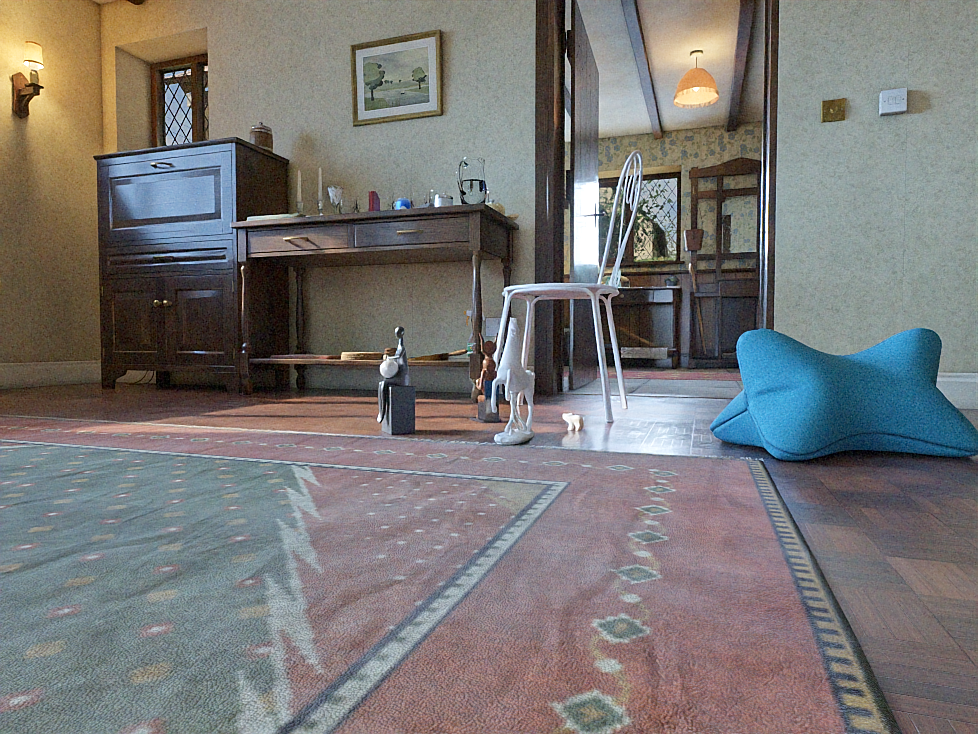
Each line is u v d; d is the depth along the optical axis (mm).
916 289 2351
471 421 1924
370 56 3087
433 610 562
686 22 3887
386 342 3138
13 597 590
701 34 4039
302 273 3220
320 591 605
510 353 1480
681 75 4662
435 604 575
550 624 535
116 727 392
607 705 416
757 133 5645
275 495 980
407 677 450
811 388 1301
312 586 617
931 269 2331
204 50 3717
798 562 685
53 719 400
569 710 410
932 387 1334
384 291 3132
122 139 3716
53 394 2880
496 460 1269
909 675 463
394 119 3063
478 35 2923
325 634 516
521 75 2861
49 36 3405
